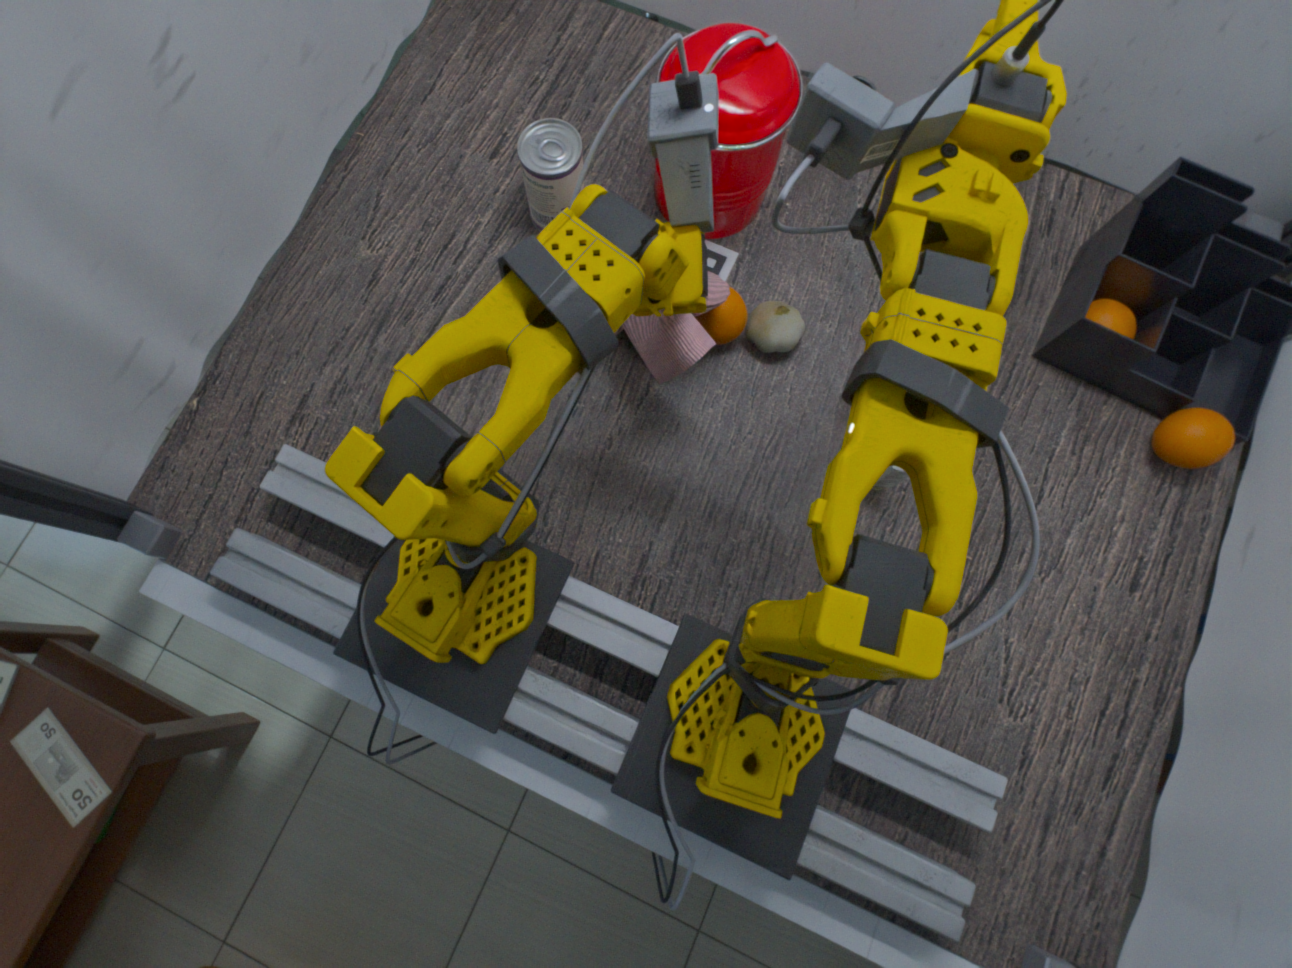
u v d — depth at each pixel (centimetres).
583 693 54.3
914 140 31.6
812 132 31.7
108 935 132.7
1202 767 51.4
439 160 67.6
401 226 65.9
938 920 48.0
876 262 35.6
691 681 50.1
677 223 39.7
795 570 57.9
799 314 60.9
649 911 132.8
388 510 29.6
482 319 31.9
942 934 47.9
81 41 42.3
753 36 50.7
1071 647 56.2
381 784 138.6
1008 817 53.2
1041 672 55.7
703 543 58.5
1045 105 31.6
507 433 30.4
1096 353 57.8
